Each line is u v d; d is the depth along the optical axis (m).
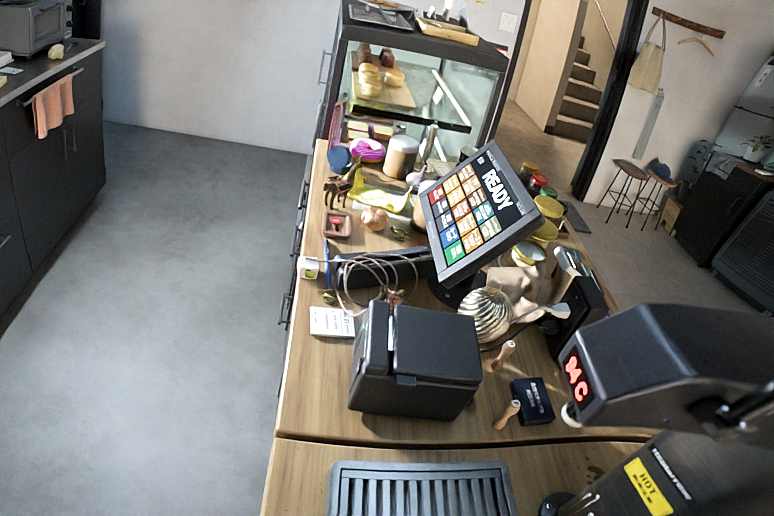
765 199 2.129
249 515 1.054
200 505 1.060
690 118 2.731
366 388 0.523
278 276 2.091
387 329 0.561
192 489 1.107
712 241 2.382
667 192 3.049
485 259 0.635
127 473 1.106
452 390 0.505
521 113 5.018
